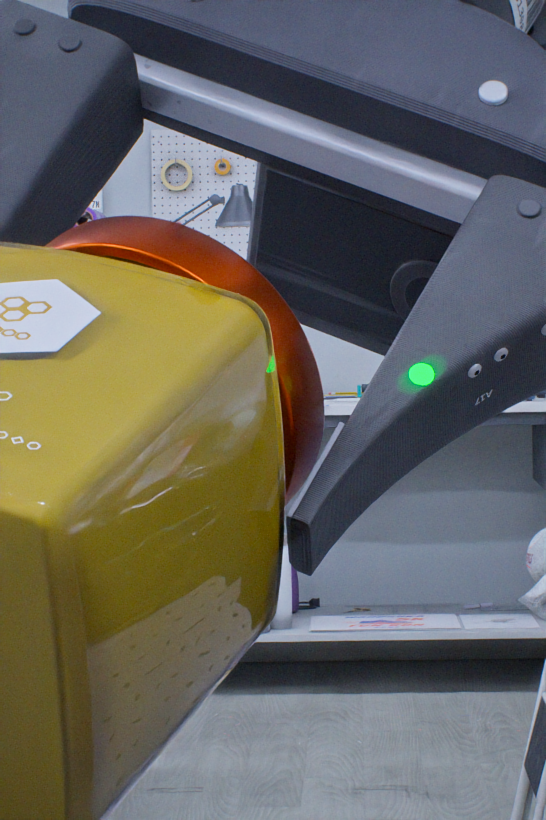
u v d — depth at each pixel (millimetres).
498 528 7570
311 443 410
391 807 5385
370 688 7047
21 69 447
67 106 441
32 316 369
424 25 446
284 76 446
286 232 529
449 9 448
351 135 447
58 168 439
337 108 446
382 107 439
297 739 6244
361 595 7593
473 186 439
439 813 5314
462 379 409
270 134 452
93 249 401
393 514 7576
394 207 462
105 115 450
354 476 400
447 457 7562
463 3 451
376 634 6852
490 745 6114
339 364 7554
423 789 5578
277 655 7604
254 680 7234
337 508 401
